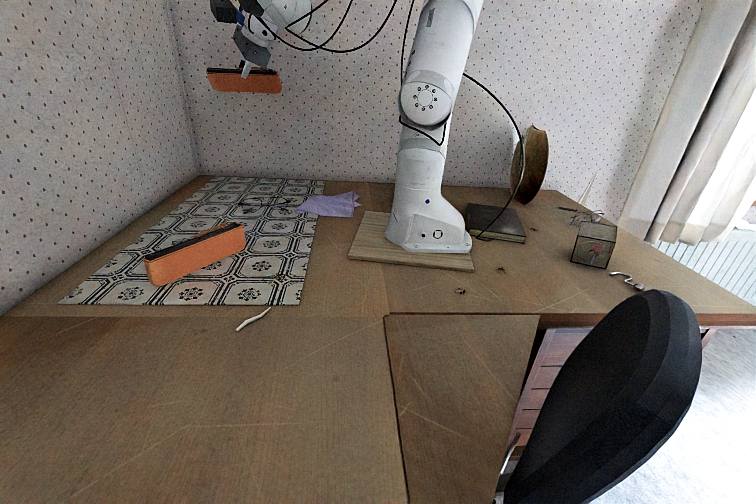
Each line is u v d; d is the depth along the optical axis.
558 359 0.788
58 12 0.635
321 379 0.463
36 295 0.579
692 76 1.120
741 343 1.723
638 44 1.162
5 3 0.537
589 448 0.317
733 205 1.307
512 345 0.550
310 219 0.937
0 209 0.536
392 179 1.322
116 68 0.796
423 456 0.380
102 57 0.750
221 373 0.461
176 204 0.974
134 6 0.857
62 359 0.463
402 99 0.630
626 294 0.711
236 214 0.933
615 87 1.224
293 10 0.778
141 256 0.707
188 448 0.370
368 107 1.189
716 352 1.650
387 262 0.758
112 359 0.469
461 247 0.814
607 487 0.316
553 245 0.903
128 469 0.347
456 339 0.553
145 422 0.392
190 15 1.024
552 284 0.726
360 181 1.316
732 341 1.733
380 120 1.214
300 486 0.344
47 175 0.619
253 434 0.388
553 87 1.207
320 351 0.509
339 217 0.972
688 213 1.305
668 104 1.176
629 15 1.118
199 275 0.660
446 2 0.595
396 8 1.058
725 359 1.610
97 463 0.350
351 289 0.658
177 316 0.556
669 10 1.121
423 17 0.629
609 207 1.461
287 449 0.376
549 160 1.337
